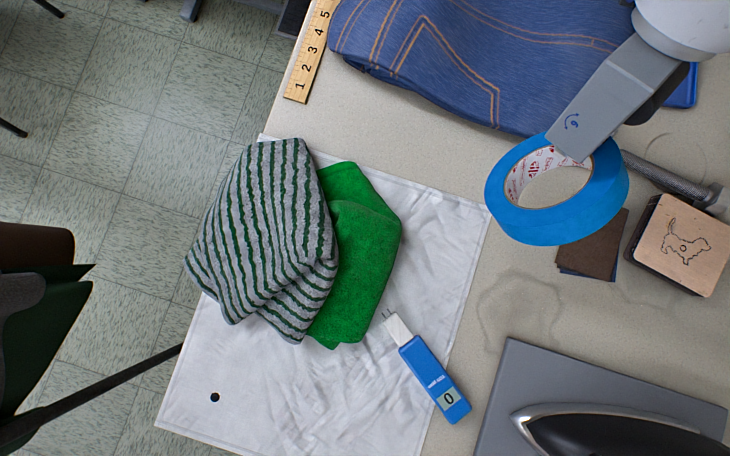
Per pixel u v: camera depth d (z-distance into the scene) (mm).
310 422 451
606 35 446
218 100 1417
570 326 466
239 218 435
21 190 1377
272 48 1438
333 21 470
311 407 452
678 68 287
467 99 460
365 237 413
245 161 459
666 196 456
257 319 462
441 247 472
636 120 282
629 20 457
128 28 1440
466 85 460
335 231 412
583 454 381
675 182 461
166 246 1363
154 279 1352
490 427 442
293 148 461
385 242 424
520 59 464
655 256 449
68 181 1382
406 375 457
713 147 489
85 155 1392
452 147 486
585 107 268
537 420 425
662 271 447
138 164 1391
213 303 463
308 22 500
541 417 427
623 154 469
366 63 451
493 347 462
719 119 493
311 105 489
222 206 446
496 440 441
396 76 450
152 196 1380
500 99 459
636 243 453
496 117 460
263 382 455
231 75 1426
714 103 495
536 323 466
